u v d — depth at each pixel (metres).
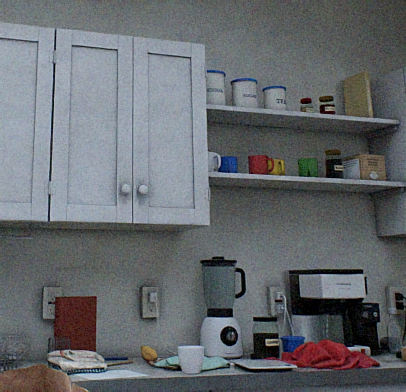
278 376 2.228
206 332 2.662
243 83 3.006
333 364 2.336
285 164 3.153
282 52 3.315
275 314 2.904
